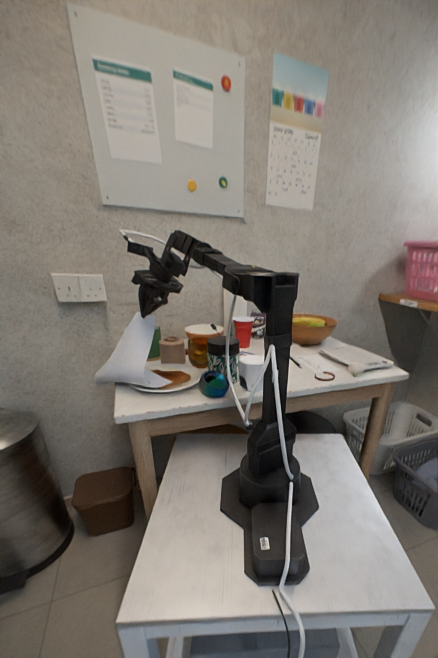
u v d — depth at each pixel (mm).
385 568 510
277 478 579
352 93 1109
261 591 466
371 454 1154
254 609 442
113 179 942
